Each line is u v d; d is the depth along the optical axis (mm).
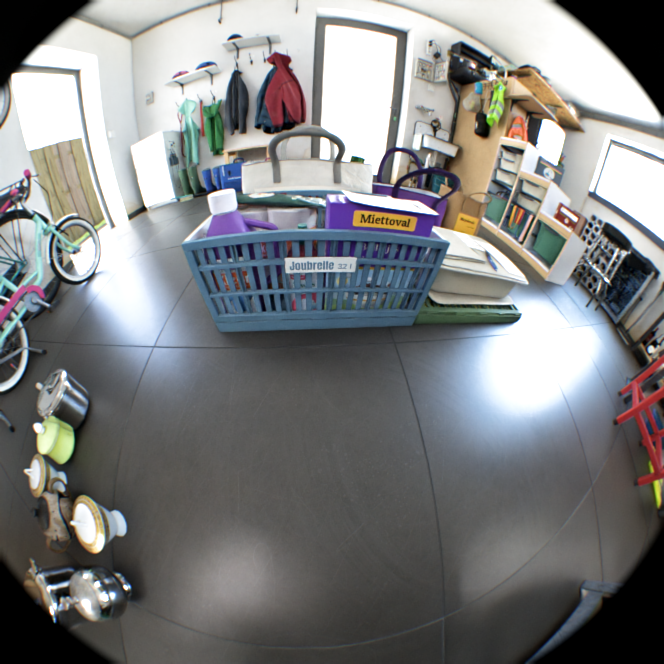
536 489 172
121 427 255
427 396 354
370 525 204
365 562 158
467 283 452
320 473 264
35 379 222
